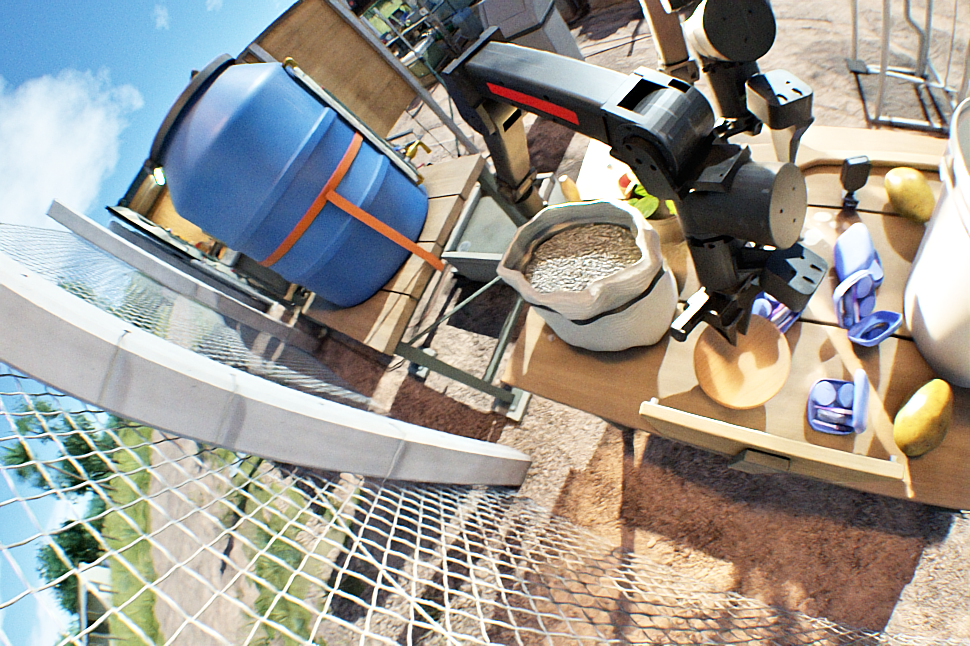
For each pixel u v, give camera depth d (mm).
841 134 361
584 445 1110
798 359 329
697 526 775
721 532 725
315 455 586
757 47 167
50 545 13782
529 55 284
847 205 327
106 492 40968
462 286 1854
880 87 619
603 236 436
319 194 753
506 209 1162
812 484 618
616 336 424
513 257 485
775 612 506
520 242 488
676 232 475
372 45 1482
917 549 298
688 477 860
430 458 811
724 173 195
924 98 559
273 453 524
